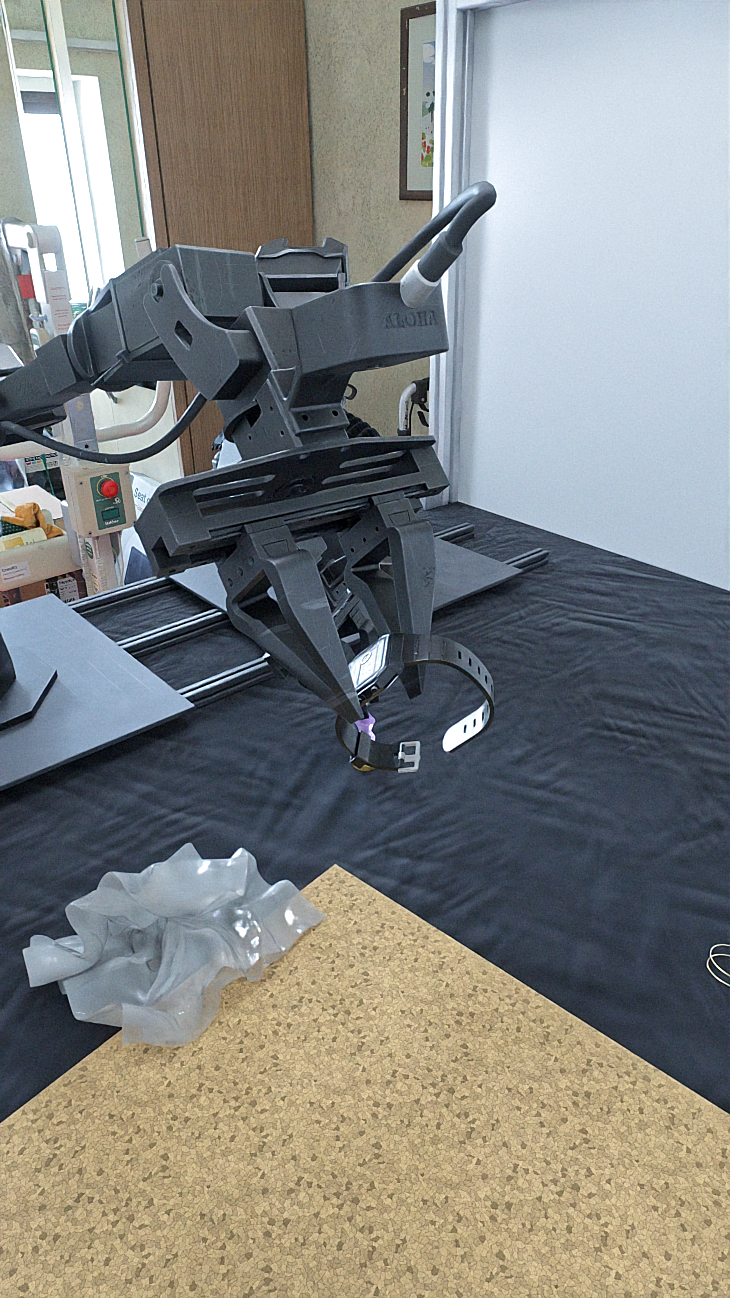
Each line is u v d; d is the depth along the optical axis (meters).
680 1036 0.567
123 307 0.420
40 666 0.955
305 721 0.910
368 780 0.818
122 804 0.793
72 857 0.731
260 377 0.371
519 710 0.921
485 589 1.147
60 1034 0.577
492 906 0.672
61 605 1.116
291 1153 0.500
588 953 0.629
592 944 0.637
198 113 2.255
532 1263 0.447
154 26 2.113
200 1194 0.481
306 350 0.320
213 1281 0.442
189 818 0.773
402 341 0.305
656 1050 0.558
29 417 0.560
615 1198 0.475
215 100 2.271
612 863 0.712
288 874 0.708
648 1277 0.440
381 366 0.326
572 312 1.230
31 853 0.736
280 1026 0.576
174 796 0.802
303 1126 0.515
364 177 2.381
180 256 0.380
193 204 2.332
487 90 1.221
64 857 0.731
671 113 1.036
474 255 1.332
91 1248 0.457
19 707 0.880
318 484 0.405
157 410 2.199
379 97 2.248
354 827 0.758
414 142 2.196
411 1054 0.556
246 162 2.385
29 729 0.859
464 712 0.920
